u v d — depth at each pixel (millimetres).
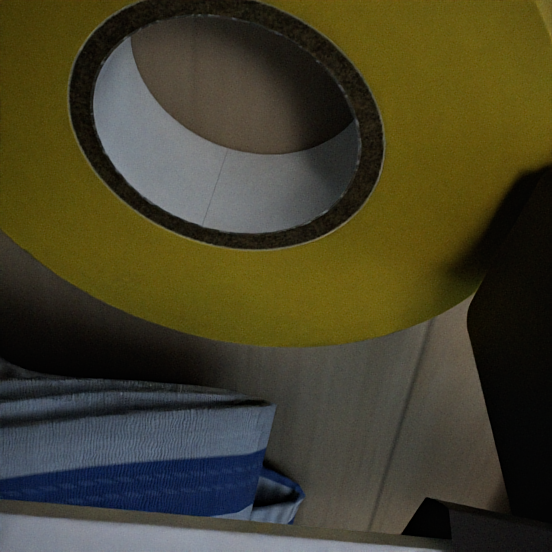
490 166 136
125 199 154
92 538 62
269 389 217
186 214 156
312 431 225
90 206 157
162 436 196
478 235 146
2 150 151
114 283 170
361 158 140
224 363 213
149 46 156
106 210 157
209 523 66
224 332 174
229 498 210
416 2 120
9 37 135
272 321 169
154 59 158
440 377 203
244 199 160
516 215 142
